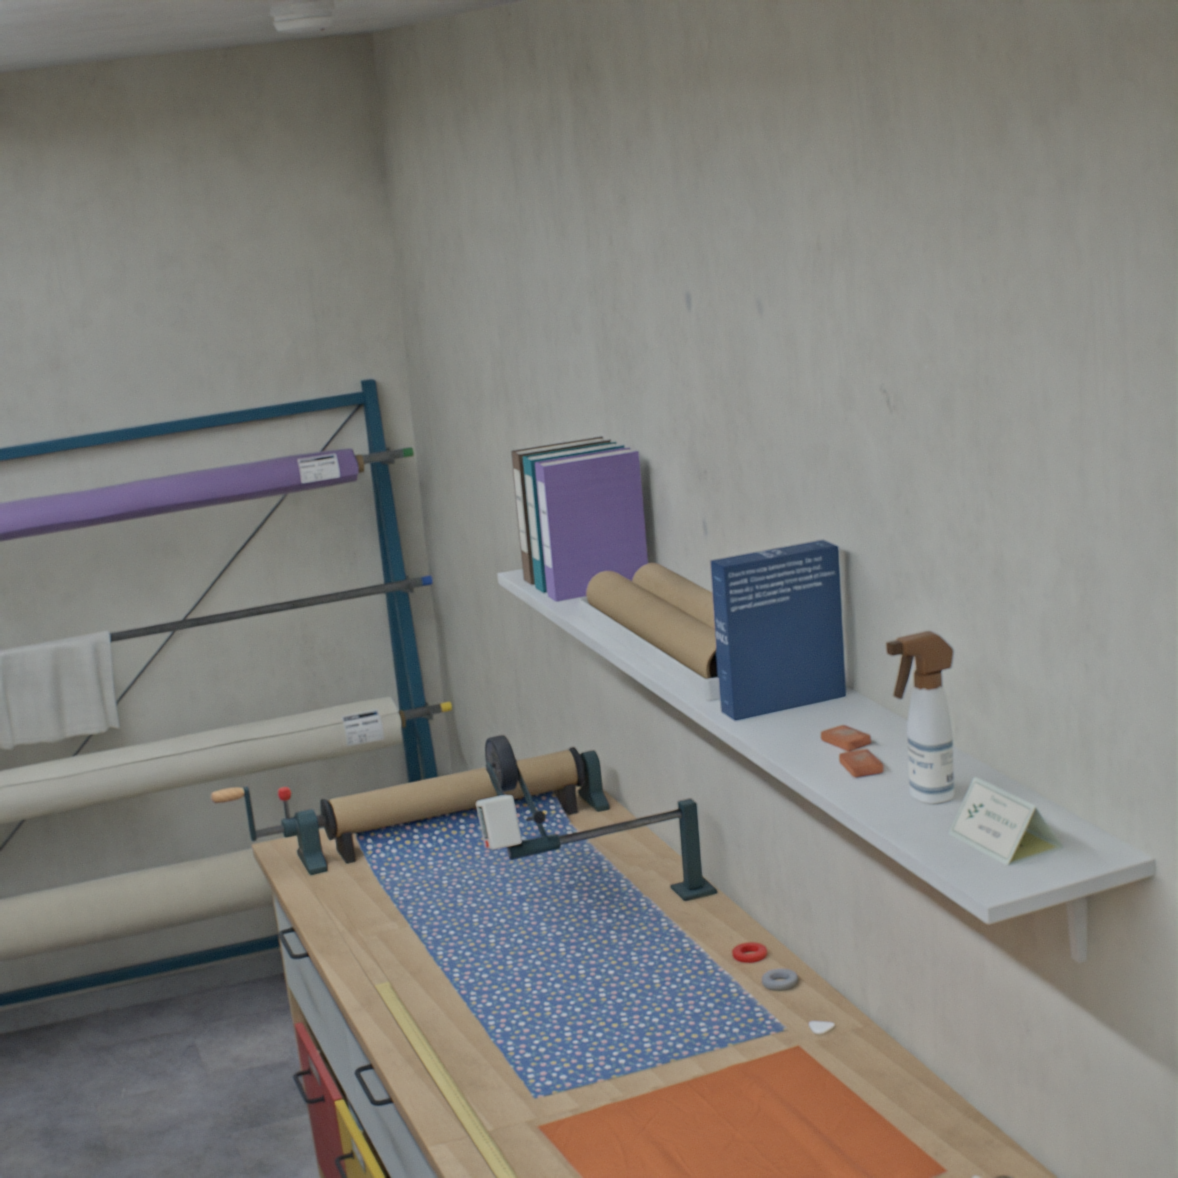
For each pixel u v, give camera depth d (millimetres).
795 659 2846
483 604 4806
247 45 4780
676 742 3686
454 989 3265
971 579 2531
